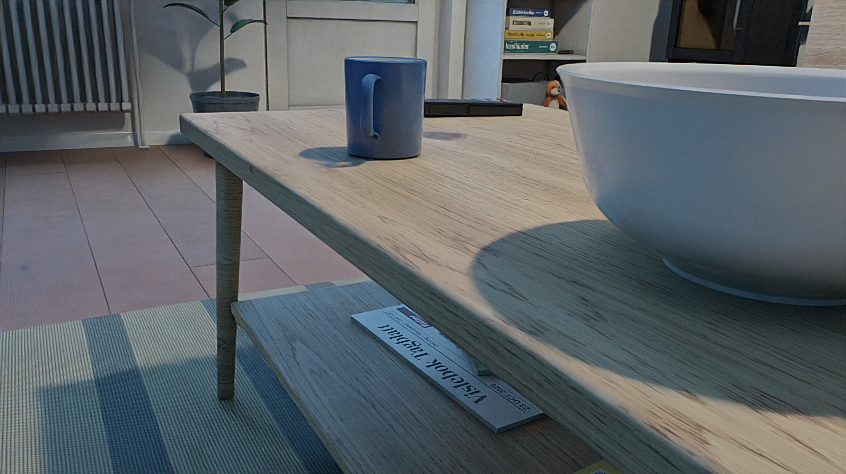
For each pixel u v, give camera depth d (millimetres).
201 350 1232
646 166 335
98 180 2444
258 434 992
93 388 1098
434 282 381
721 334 326
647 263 421
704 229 327
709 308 356
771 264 321
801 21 3361
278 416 1038
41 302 1421
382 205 531
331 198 546
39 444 954
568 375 287
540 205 547
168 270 1620
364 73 678
